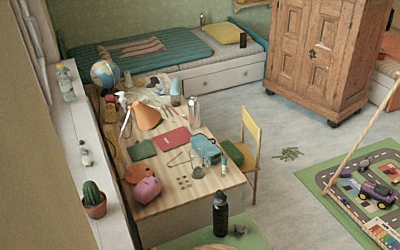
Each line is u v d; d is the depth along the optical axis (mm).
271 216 2292
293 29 2955
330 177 2557
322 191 2448
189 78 3397
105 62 2254
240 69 3588
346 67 2692
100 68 2242
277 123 3136
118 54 3373
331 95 2913
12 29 544
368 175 2561
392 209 2299
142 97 2267
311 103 3100
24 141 383
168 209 1576
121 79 3133
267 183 2536
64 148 1585
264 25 4524
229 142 2245
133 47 3496
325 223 2233
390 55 3284
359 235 2144
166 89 2353
